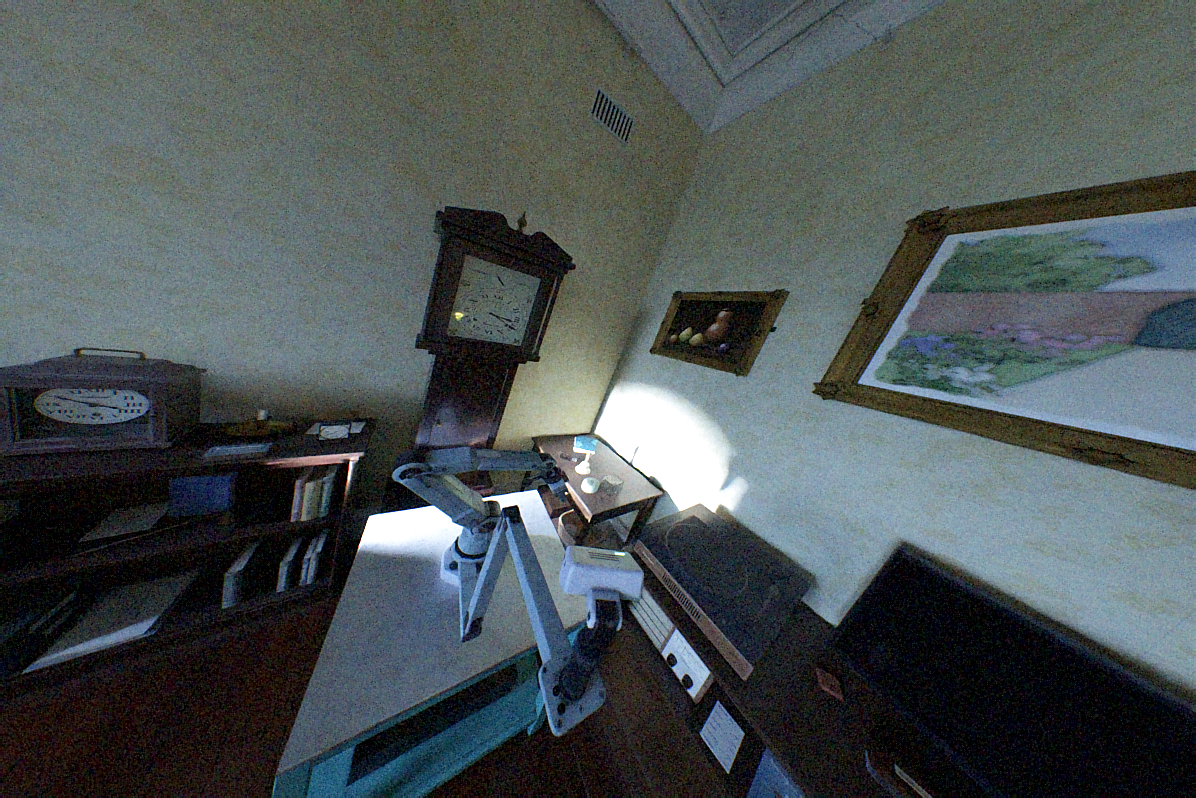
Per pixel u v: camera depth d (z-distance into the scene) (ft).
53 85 1.932
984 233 2.306
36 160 1.995
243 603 3.028
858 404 2.721
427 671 1.780
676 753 2.219
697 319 4.511
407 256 3.378
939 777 1.700
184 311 2.611
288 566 3.156
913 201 2.740
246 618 3.012
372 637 1.891
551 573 2.671
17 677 2.243
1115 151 1.949
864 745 1.801
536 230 4.101
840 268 3.128
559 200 4.119
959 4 2.718
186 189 2.372
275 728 2.401
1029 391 2.017
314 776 2.015
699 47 4.011
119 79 2.047
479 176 3.471
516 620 2.191
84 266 2.250
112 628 2.600
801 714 1.894
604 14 3.478
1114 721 1.378
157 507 2.834
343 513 3.130
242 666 2.723
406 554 2.544
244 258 2.689
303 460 2.710
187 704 2.427
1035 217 2.115
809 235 3.446
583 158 4.080
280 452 2.692
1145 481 1.692
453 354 3.404
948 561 2.213
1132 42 1.968
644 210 5.009
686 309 4.732
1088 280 1.910
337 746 1.438
